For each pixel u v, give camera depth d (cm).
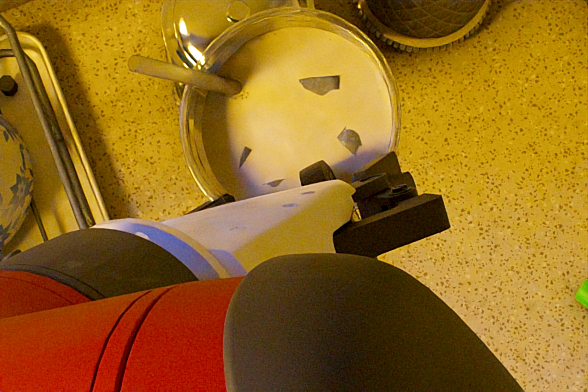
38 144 99.4
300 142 63.5
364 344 26.2
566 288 98.7
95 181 98.0
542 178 100.0
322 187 52.4
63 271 40.4
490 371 28.2
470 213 99.5
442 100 100.8
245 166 63.9
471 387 27.2
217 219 49.9
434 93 100.8
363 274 27.6
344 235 51.1
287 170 63.6
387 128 62.8
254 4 84.3
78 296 39.4
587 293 97.1
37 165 99.2
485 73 101.1
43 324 30.3
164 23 85.5
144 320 28.6
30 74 90.3
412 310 27.3
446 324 27.9
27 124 99.6
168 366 27.3
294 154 63.6
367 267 27.9
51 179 99.0
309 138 63.5
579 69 101.3
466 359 27.6
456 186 99.8
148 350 27.8
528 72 101.2
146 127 100.1
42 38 101.0
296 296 27.1
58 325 29.9
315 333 26.3
